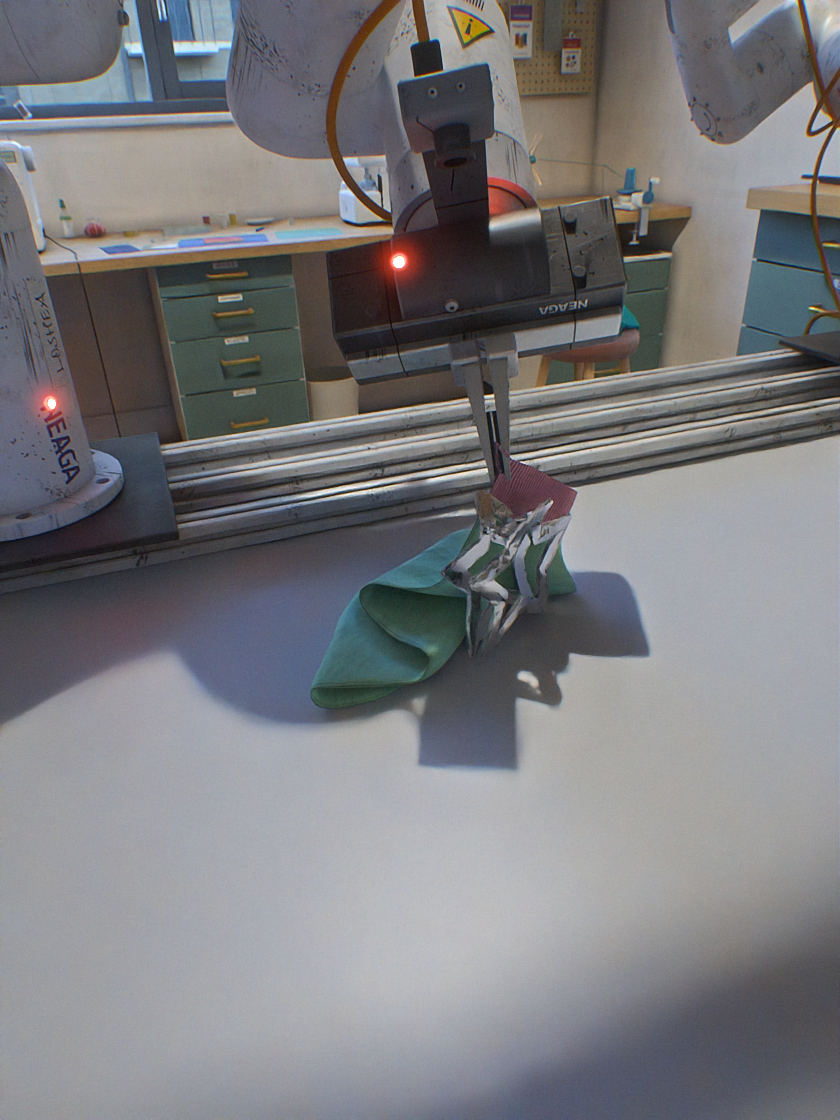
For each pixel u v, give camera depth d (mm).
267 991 231
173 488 511
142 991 233
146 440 572
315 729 330
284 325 2409
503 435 367
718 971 231
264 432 595
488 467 365
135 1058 216
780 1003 222
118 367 2857
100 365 2832
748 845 270
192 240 2369
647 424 620
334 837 280
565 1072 208
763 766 302
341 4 340
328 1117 201
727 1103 200
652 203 2612
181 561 464
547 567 375
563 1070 209
